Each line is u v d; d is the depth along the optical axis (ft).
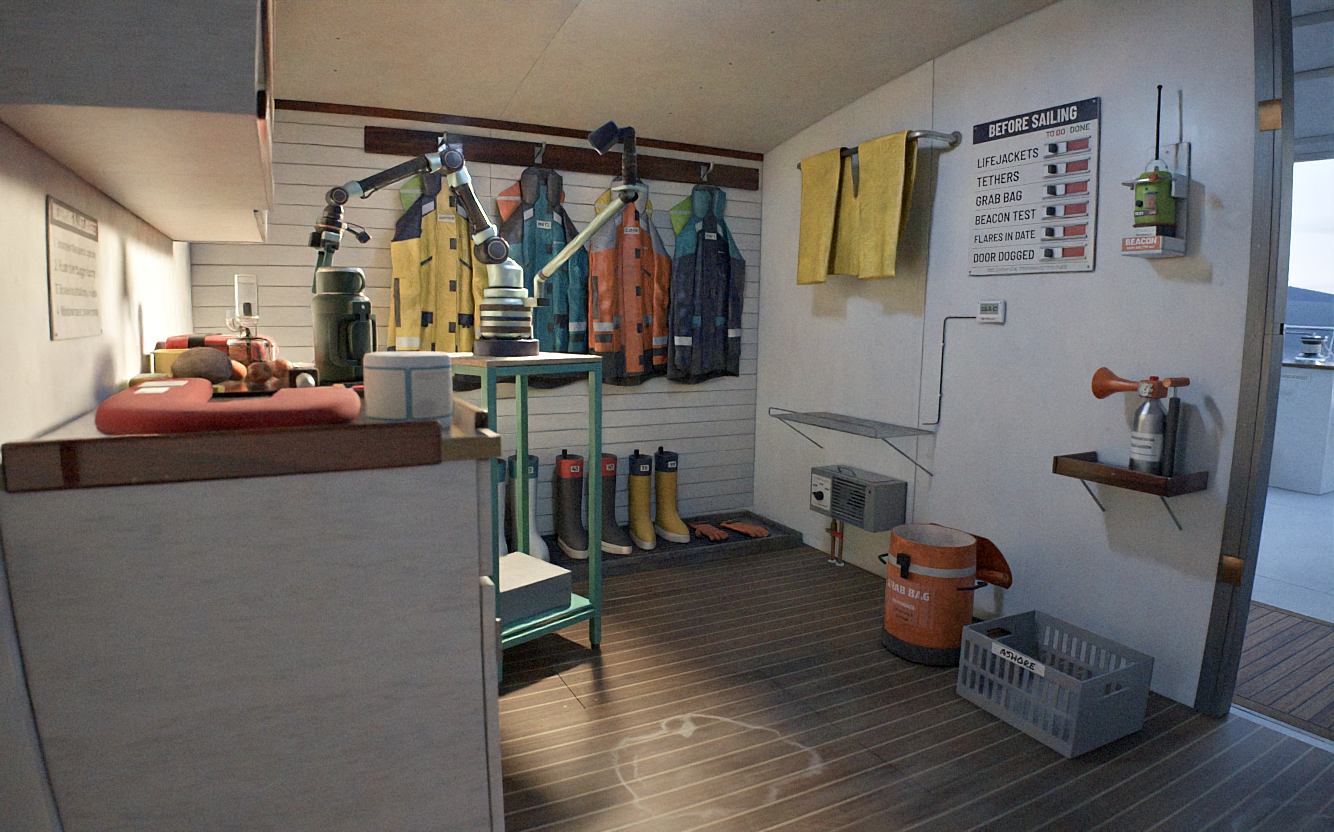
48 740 2.389
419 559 2.948
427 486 2.928
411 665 2.983
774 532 10.811
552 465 10.171
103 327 3.927
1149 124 6.018
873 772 5.180
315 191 8.424
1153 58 5.917
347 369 5.338
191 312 7.928
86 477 2.367
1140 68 6.030
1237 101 5.353
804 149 10.203
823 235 8.961
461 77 8.046
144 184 3.713
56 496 2.344
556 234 9.569
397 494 2.879
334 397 3.123
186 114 2.428
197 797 2.649
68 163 3.085
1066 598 7.002
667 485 10.401
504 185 9.409
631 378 10.384
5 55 2.098
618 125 9.690
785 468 10.965
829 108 9.509
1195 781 4.868
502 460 9.441
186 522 2.548
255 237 6.528
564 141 9.688
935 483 8.436
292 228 8.365
